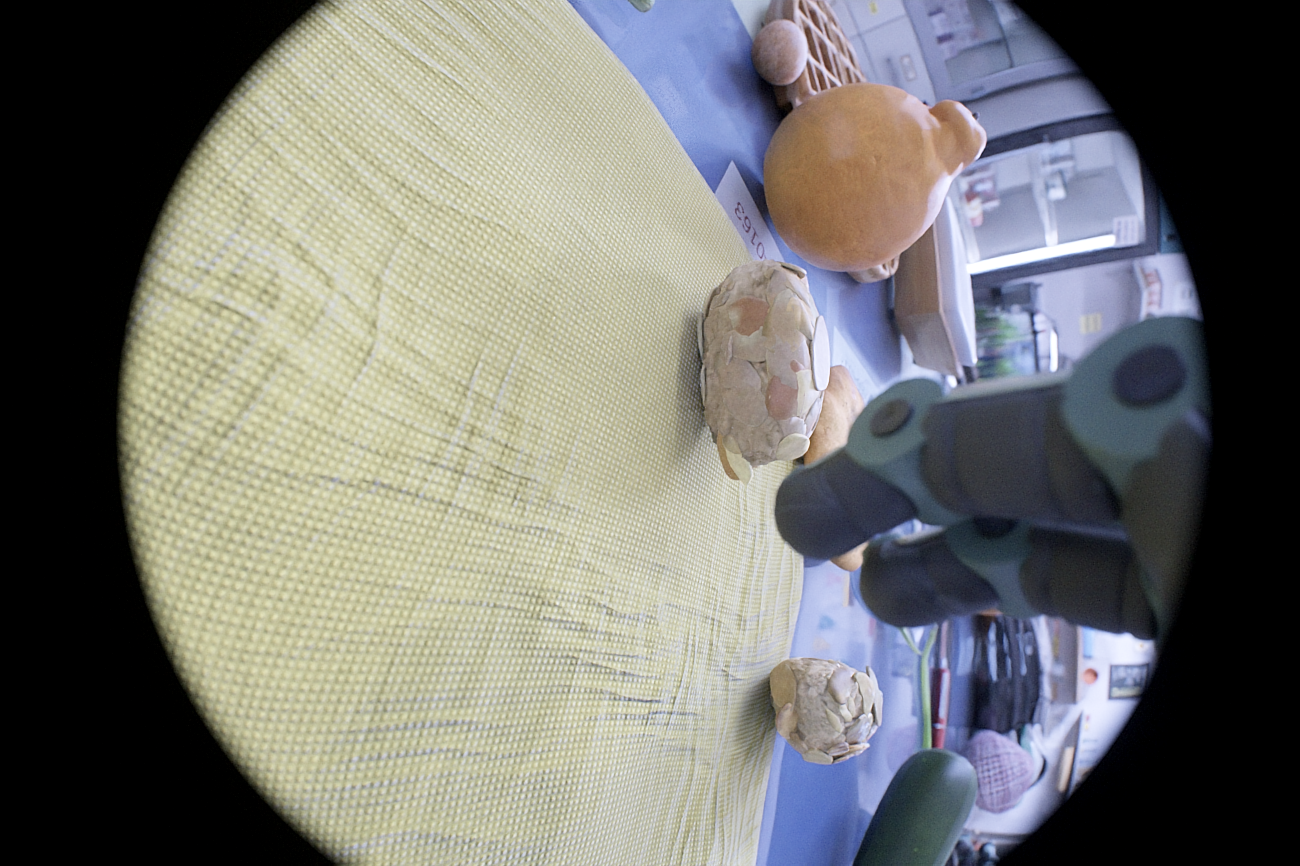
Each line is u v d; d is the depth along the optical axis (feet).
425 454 0.246
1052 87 3.888
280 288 0.186
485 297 0.280
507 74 0.303
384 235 0.234
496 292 0.286
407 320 0.241
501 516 0.279
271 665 0.180
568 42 0.348
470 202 0.272
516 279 0.296
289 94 0.197
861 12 3.914
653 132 0.425
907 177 0.484
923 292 1.076
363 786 0.200
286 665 0.185
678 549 0.406
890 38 4.040
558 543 0.309
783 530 0.190
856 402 0.676
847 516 0.173
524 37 0.315
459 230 0.267
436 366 0.254
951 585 0.169
